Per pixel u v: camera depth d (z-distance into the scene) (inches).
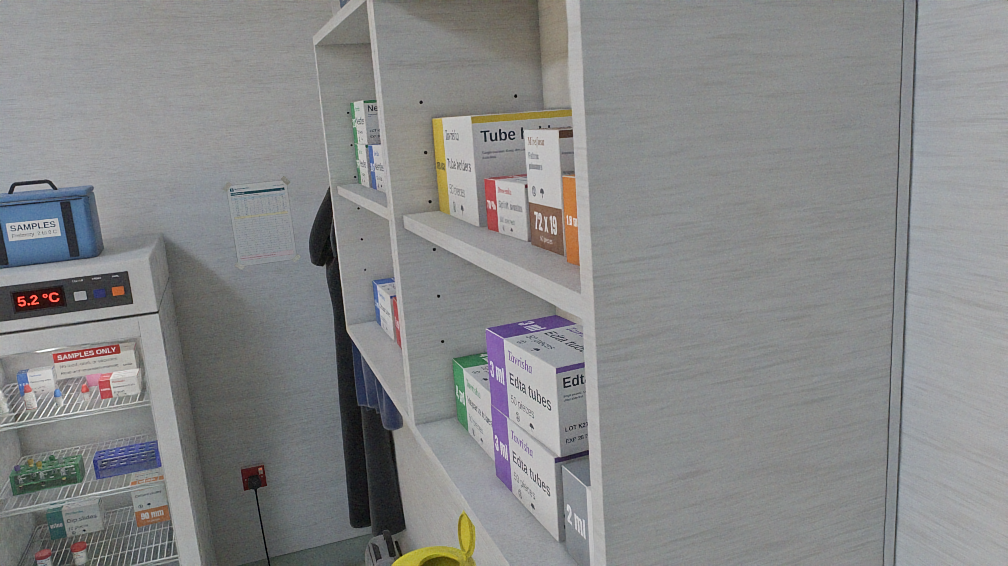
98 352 86.11
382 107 38.80
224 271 112.58
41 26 99.62
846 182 20.67
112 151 104.93
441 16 38.92
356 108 58.38
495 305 42.65
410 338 41.32
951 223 20.49
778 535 22.04
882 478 23.06
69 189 88.55
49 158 102.52
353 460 113.46
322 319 118.68
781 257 20.37
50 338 83.96
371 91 61.47
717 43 18.61
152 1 103.44
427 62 39.08
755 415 20.99
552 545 29.68
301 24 110.31
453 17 39.13
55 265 85.33
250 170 111.39
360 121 57.65
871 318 21.81
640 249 18.88
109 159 104.97
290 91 111.38
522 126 33.44
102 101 103.48
